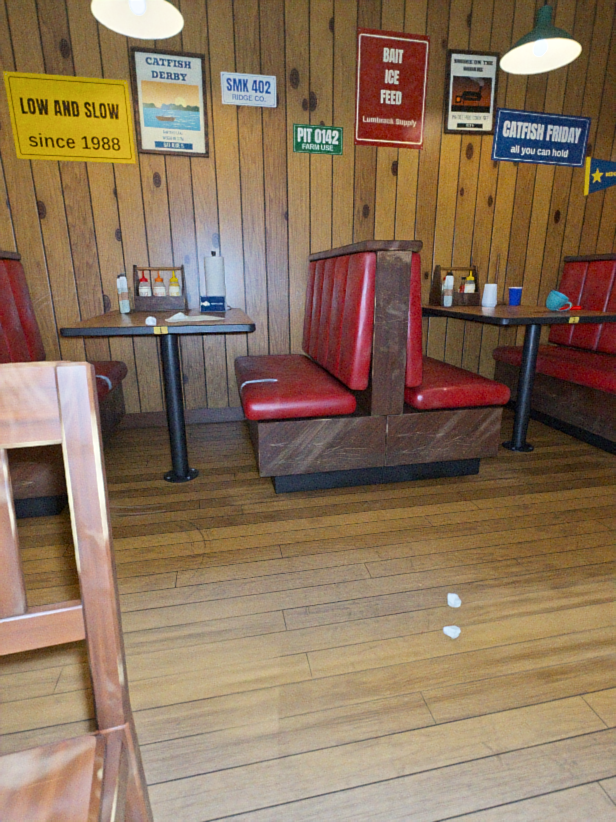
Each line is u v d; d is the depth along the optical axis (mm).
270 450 1913
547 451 2489
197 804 823
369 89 2664
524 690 1047
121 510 1872
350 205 2820
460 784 853
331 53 2575
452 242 3016
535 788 846
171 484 2107
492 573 1463
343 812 809
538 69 2395
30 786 439
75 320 2682
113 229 2593
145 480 2150
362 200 2827
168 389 2049
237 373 2495
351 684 1065
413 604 1325
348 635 1211
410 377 1962
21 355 2344
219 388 2965
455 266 3065
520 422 2486
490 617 1273
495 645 1176
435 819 798
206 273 2606
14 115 2359
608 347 2814
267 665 1118
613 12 2826
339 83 2625
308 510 1865
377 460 2030
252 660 1133
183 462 2156
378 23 2582
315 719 981
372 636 1207
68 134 2428
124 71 2404
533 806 817
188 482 2127
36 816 414
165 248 2675
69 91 2378
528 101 2868
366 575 1455
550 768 881
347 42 2577
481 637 1202
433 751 913
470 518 1798
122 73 2404
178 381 2055
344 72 2615
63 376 455
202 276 2758
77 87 2380
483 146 2887
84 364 461
